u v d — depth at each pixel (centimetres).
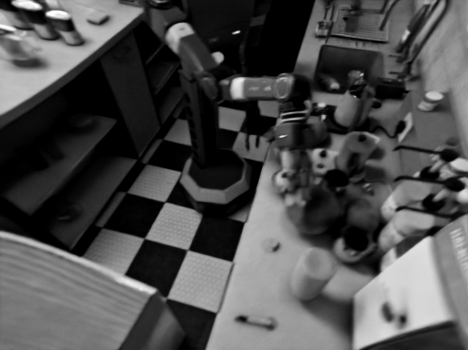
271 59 294.1
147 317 89.8
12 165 155.0
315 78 140.3
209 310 156.7
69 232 173.0
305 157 71.5
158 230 186.2
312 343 67.9
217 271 170.3
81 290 86.9
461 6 81.7
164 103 255.8
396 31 172.8
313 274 57.3
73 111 184.9
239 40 116.7
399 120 119.1
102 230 185.1
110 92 167.8
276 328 69.5
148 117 215.1
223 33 108.1
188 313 155.5
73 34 145.4
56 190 186.6
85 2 178.6
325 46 160.9
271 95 69.3
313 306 73.0
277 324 70.0
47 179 150.0
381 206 89.4
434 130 100.5
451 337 42.4
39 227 142.8
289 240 84.3
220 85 84.3
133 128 199.0
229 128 252.8
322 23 164.7
